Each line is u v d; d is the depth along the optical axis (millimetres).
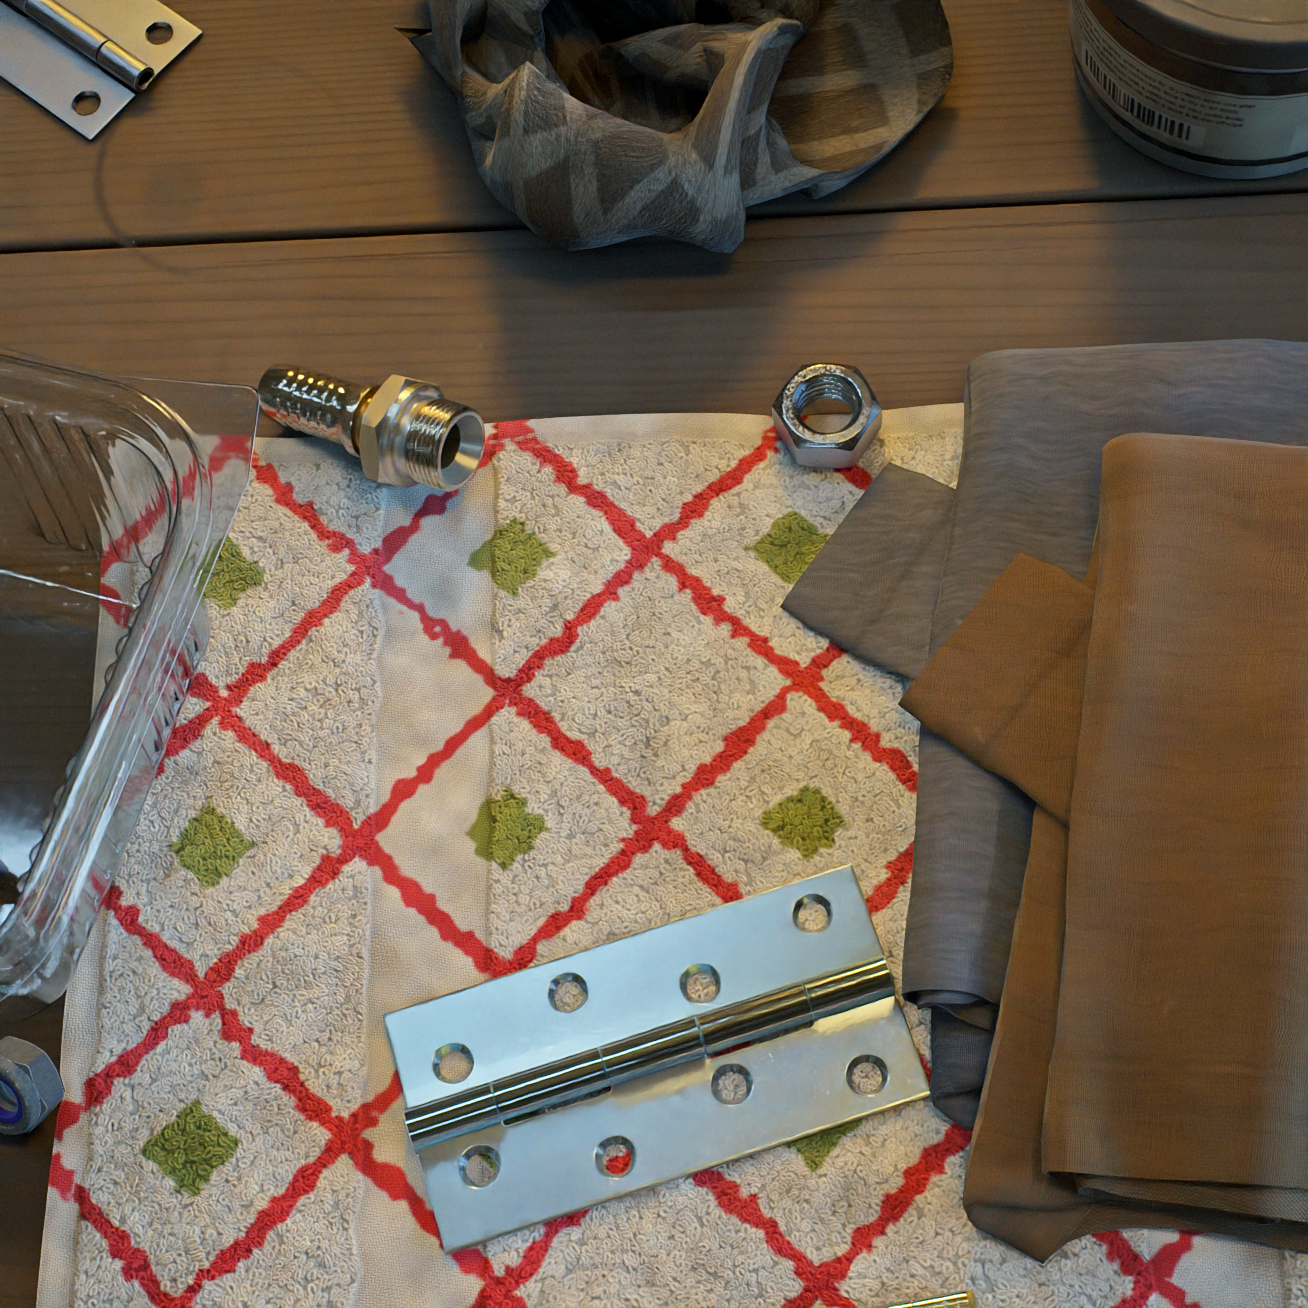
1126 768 512
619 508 572
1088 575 536
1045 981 506
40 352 603
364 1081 523
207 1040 528
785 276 600
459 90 601
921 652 547
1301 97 569
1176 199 603
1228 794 506
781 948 527
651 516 571
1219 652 518
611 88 613
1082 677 525
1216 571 524
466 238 609
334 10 639
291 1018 529
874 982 517
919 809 521
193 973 534
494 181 589
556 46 612
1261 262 594
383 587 568
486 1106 511
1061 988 501
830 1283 501
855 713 549
